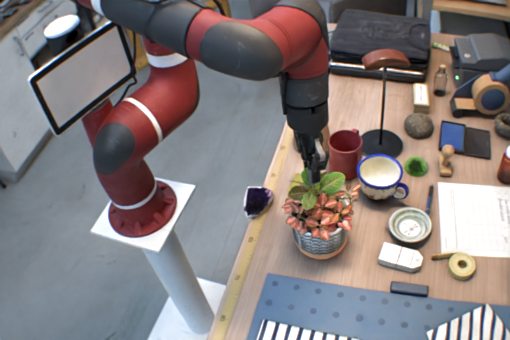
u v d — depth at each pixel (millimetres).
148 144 1015
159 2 614
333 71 1404
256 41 591
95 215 2341
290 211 927
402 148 1167
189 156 2563
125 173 1061
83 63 912
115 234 1237
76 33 914
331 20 2224
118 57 985
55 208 2411
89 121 997
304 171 865
